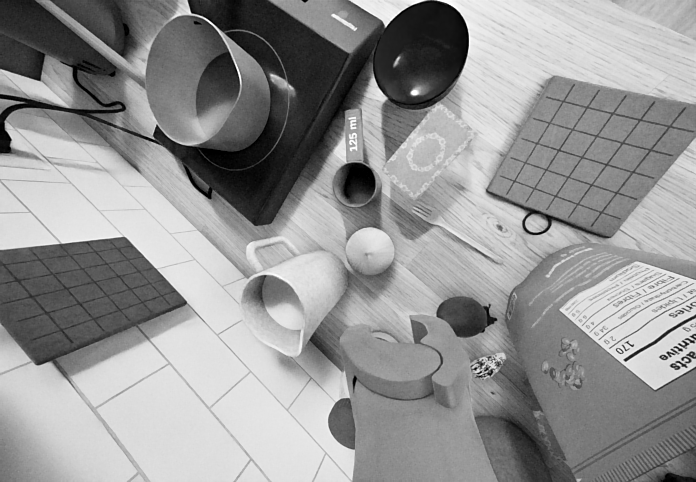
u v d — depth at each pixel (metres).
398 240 0.433
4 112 0.423
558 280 0.311
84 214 0.442
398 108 0.405
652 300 0.216
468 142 0.325
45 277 0.310
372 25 0.374
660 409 0.181
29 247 0.327
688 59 0.301
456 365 0.147
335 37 0.372
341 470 0.364
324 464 0.357
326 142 0.452
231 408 0.342
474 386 0.425
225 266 0.541
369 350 0.181
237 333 0.434
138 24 0.553
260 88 0.380
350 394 0.199
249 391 0.373
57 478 0.231
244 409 0.351
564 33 0.330
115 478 0.247
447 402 0.133
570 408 0.222
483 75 0.362
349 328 0.245
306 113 0.395
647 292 0.224
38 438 0.241
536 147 0.346
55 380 0.273
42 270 0.314
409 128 0.403
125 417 0.280
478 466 0.110
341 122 0.438
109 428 0.268
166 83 0.409
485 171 0.377
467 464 0.108
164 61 0.394
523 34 0.343
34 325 0.272
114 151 0.625
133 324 0.324
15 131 0.501
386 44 0.354
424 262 0.424
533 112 0.342
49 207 0.417
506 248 0.382
